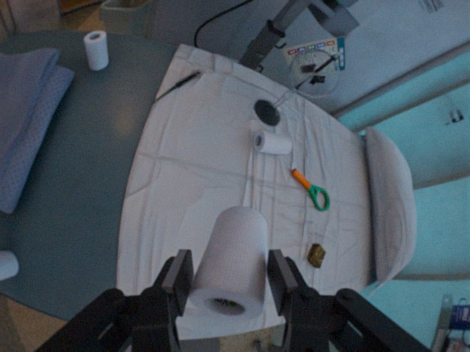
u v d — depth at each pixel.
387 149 0.545
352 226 0.507
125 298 0.055
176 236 0.268
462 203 0.490
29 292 0.116
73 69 0.210
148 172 0.266
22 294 0.105
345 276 0.451
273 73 1.206
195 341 0.522
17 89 0.116
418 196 0.777
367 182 0.625
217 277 0.081
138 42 0.290
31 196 0.155
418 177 0.790
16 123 0.124
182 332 0.228
